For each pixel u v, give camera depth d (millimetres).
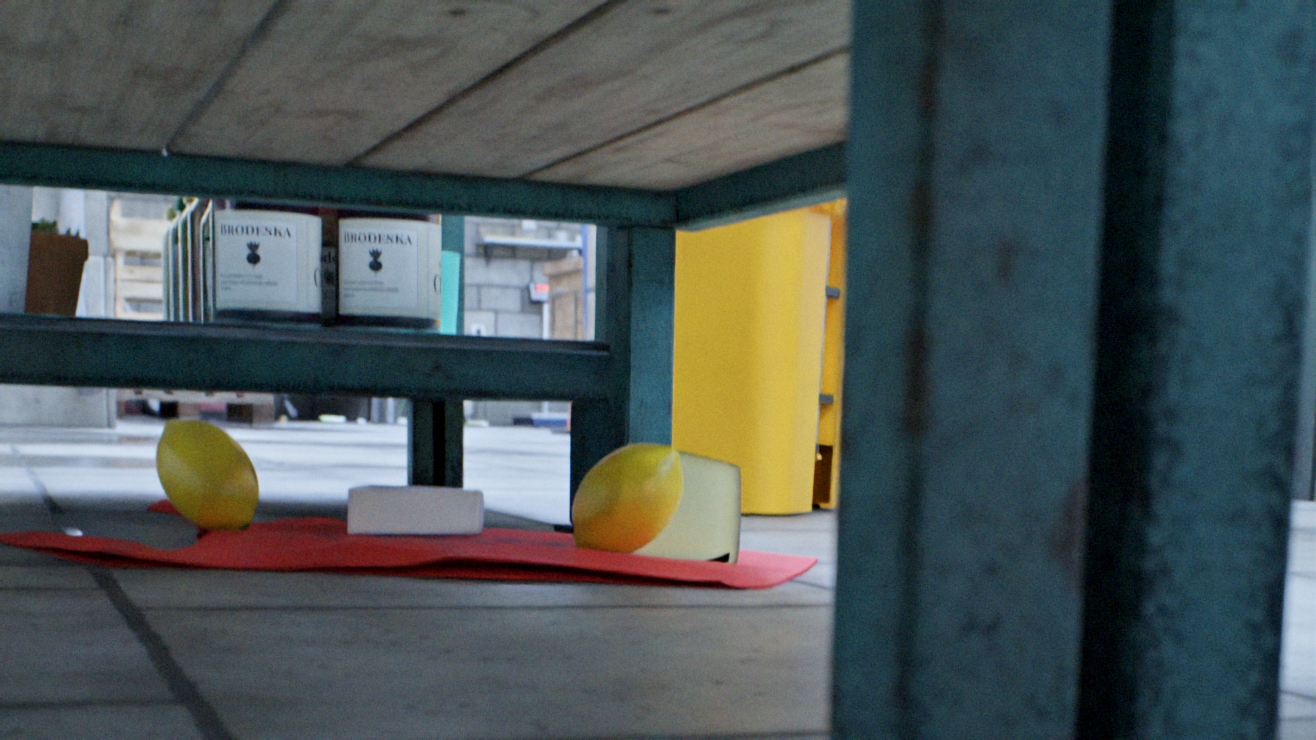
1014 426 396
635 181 1580
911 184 385
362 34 994
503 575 1223
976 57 381
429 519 1402
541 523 1862
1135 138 405
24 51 1075
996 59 383
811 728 672
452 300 2120
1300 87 409
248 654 820
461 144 1394
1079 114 391
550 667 810
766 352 2085
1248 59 403
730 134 1302
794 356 2104
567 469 3690
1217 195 405
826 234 2165
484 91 1159
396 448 5095
